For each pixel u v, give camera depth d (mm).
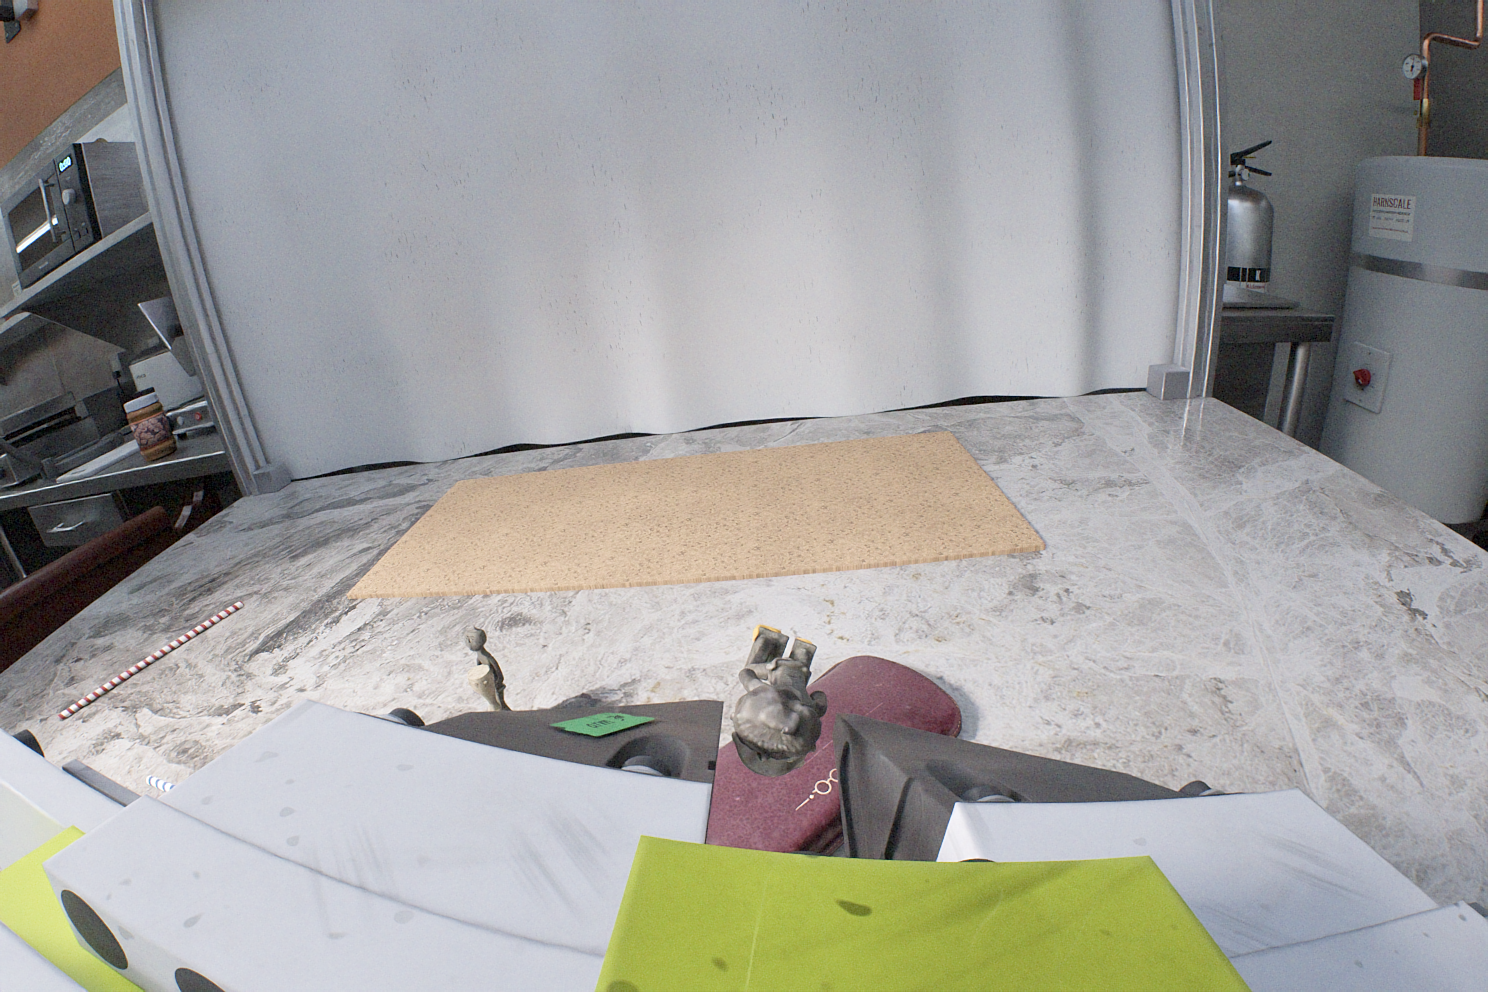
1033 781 59
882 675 291
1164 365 610
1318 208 1045
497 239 672
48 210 1074
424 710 337
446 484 701
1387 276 821
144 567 616
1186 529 369
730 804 229
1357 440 985
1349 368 982
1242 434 487
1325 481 377
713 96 582
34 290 1209
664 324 685
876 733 89
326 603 474
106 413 1744
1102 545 376
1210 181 488
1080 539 388
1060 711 259
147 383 1366
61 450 1279
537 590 446
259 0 555
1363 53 832
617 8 540
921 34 530
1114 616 309
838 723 106
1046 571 364
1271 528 342
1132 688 258
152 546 868
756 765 99
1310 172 1014
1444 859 117
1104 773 61
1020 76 524
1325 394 1241
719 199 631
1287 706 213
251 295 728
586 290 695
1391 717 180
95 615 510
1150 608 307
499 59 576
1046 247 596
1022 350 659
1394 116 871
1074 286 603
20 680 399
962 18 516
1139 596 319
